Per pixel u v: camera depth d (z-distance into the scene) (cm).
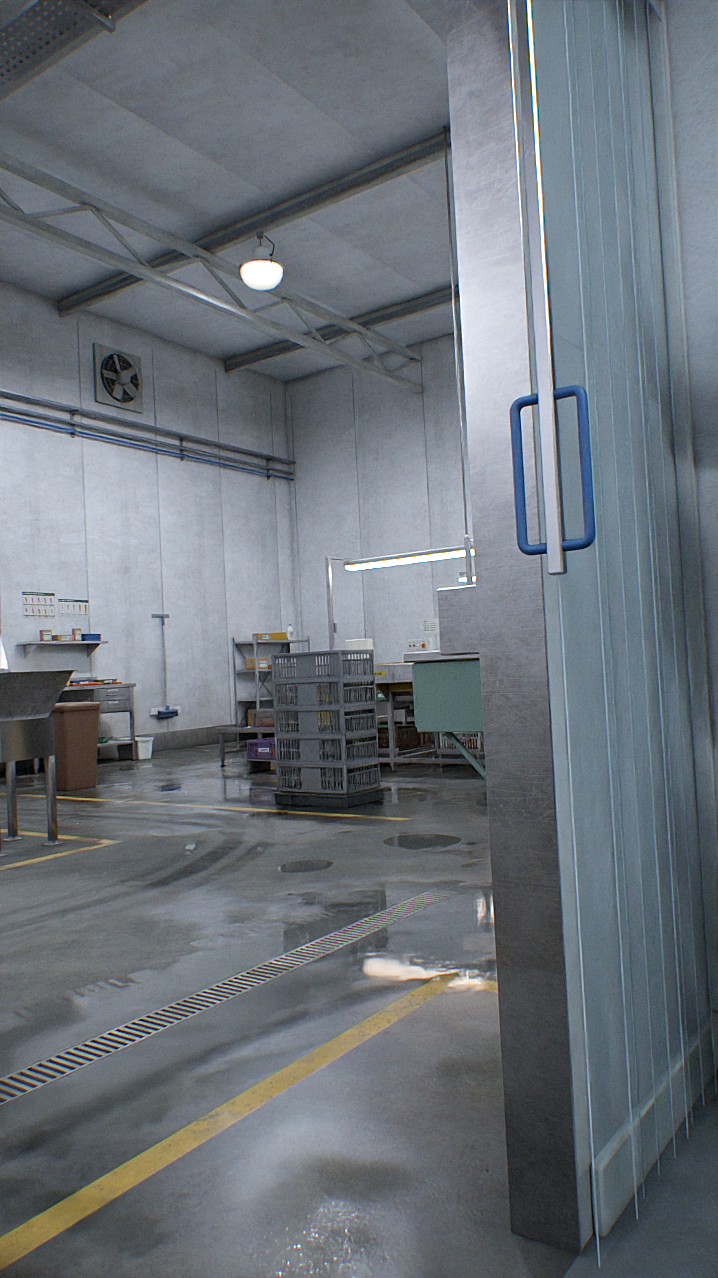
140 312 1115.4
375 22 635.8
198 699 1214.2
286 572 1380.9
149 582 1157.1
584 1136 141.1
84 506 1081.8
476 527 147.7
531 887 142.0
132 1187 161.9
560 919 139.2
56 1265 141.2
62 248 942.1
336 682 605.8
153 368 1185.6
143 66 669.3
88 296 1029.8
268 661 1334.3
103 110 718.4
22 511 1012.4
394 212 901.9
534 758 141.8
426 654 189.9
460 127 149.6
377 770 631.3
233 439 1302.6
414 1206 152.0
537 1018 141.4
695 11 206.3
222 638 1258.8
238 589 1291.5
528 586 142.4
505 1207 150.4
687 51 207.3
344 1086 197.2
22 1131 184.3
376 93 714.2
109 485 1114.4
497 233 145.7
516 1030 143.4
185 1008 248.4
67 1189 162.3
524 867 142.7
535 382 143.9
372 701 631.8
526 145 133.4
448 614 161.0
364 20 633.3
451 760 755.6
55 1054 222.0
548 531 131.3
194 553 1225.2
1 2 600.0
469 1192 155.2
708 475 204.4
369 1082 198.5
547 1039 140.4
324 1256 140.1
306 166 812.2
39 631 1020.5
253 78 688.9
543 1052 140.8
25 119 724.9
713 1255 135.9
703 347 205.1
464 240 149.1
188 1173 165.6
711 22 204.2
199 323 1159.2
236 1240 145.2
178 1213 153.3
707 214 204.6
